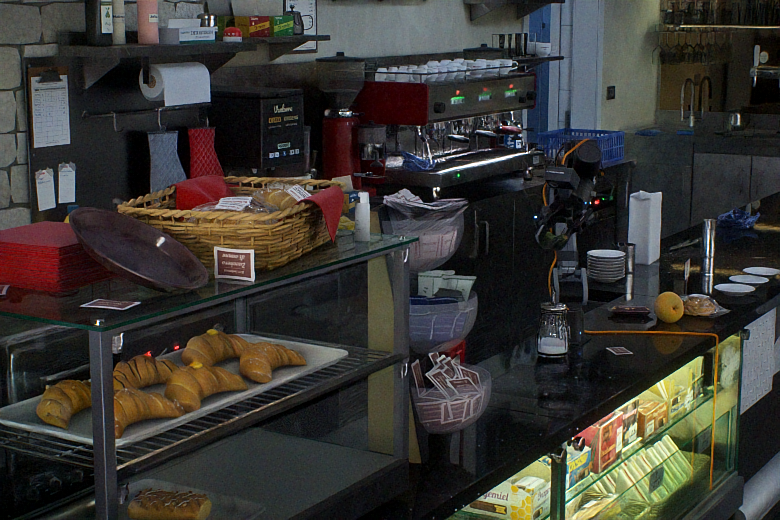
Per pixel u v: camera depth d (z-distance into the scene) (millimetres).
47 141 4180
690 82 9105
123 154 4481
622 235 7354
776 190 8421
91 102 4333
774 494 4136
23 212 4145
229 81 5405
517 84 6340
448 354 2713
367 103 5801
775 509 4793
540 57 7246
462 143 6415
